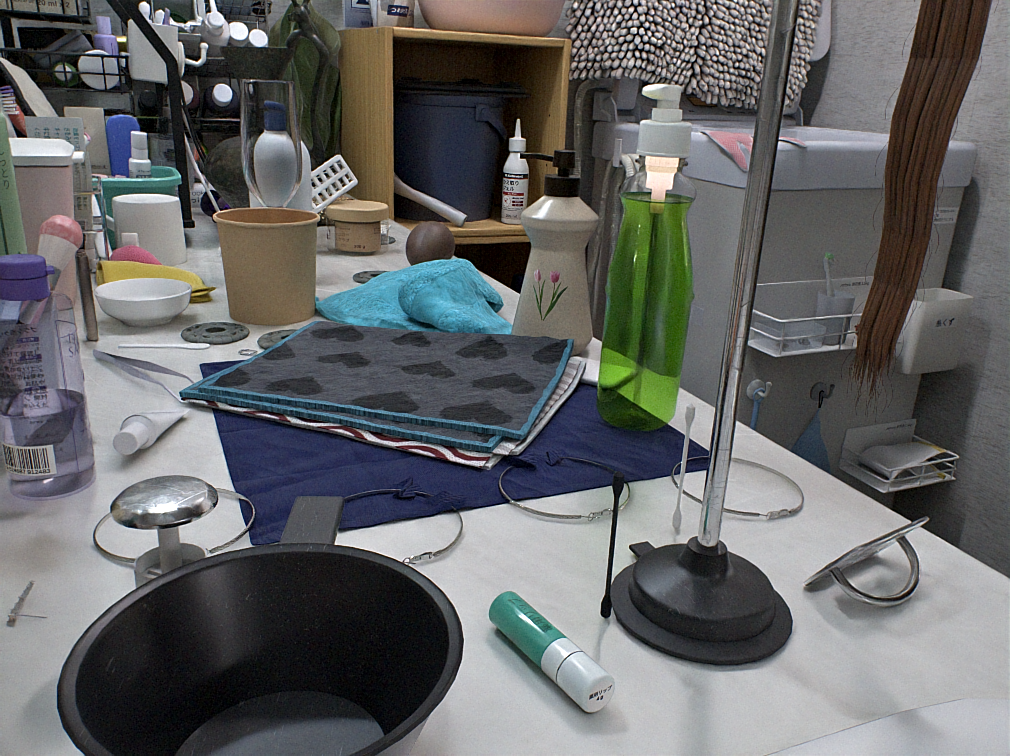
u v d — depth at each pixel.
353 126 1.690
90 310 0.735
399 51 1.779
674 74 1.842
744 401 1.648
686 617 0.374
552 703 0.342
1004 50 1.661
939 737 0.324
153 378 0.665
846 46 2.005
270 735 0.314
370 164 1.605
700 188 1.622
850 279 1.647
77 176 0.906
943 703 0.342
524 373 0.669
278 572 0.337
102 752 0.237
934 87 0.355
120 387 0.644
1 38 1.519
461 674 0.356
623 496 0.514
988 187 1.716
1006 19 1.652
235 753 0.306
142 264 0.905
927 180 0.359
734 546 0.465
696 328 1.677
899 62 1.877
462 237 1.623
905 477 1.727
